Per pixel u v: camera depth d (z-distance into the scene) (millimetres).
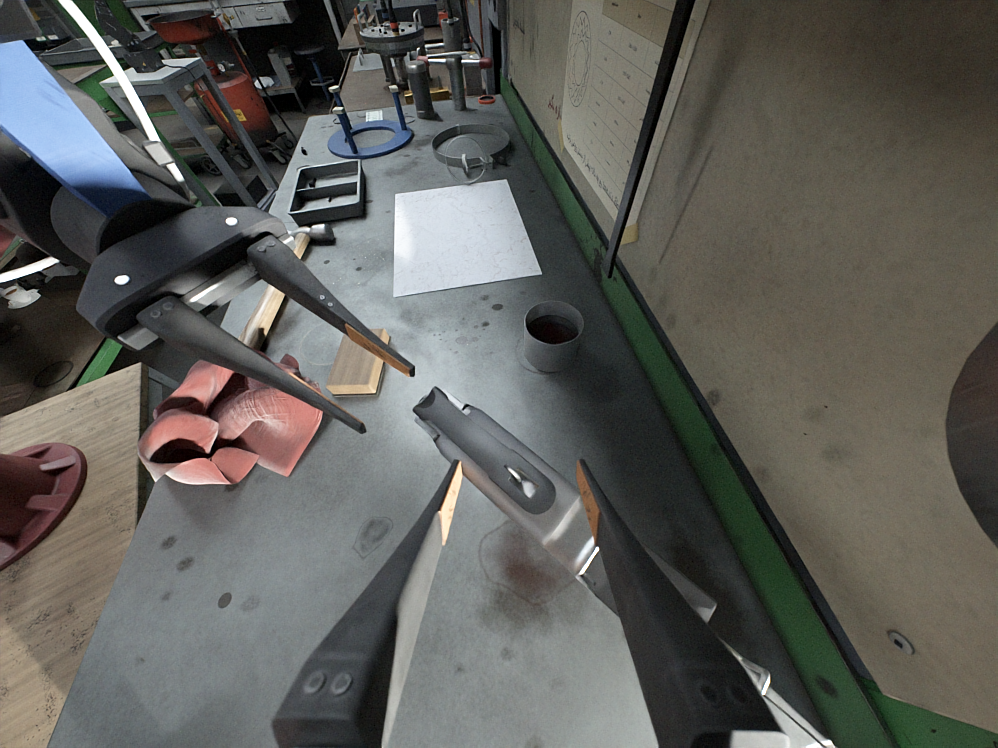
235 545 323
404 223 627
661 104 213
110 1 3443
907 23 123
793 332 191
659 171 287
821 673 232
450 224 618
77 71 1522
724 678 72
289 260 191
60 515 454
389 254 576
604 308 482
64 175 139
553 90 508
